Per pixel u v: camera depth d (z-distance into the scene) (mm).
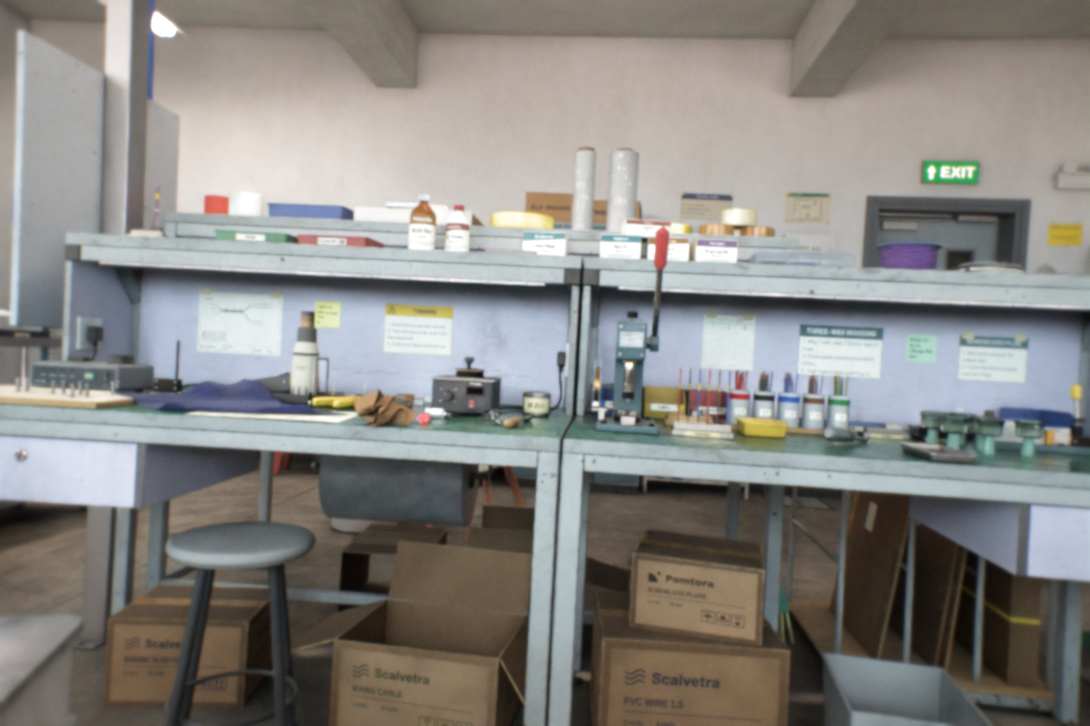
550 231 2273
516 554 2123
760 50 5474
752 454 1410
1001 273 1837
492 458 1453
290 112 5776
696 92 5515
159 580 2395
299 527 1797
